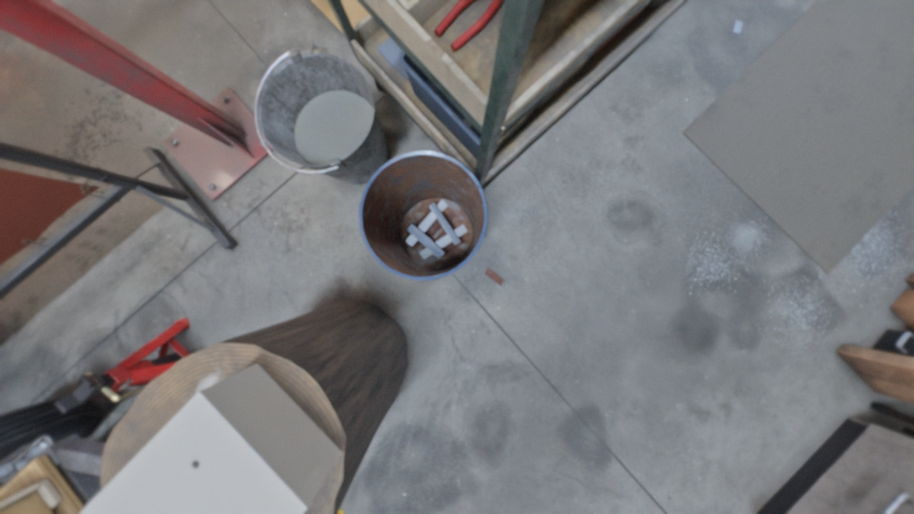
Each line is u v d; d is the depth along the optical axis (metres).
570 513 0.824
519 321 0.864
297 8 0.940
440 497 0.828
